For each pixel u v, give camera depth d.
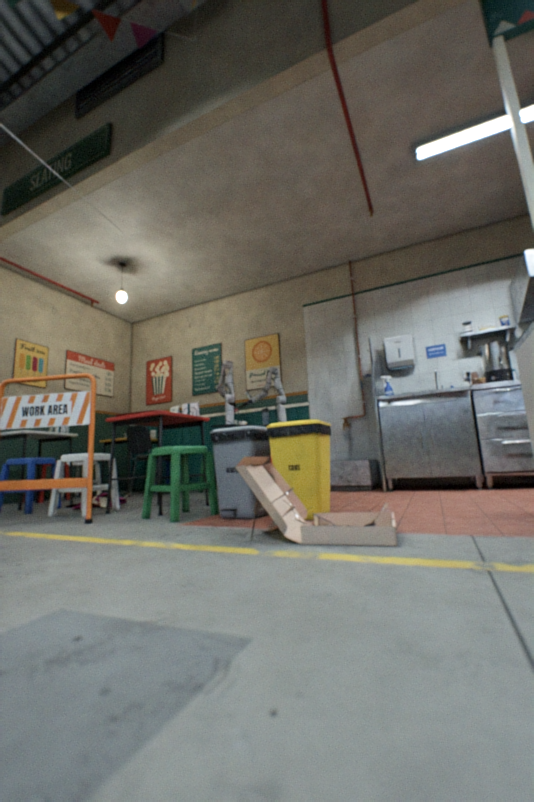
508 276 3.612
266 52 2.265
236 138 2.630
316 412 4.297
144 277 4.504
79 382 4.844
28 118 3.139
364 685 0.490
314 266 4.445
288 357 4.567
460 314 3.759
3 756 0.387
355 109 2.447
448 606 0.733
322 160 2.863
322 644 0.608
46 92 2.928
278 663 0.556
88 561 1.245
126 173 2.895
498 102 2.428
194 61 2.555
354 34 1.998
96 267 4.223
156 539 1.584
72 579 1.042
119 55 2.692
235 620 0.720
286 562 1.124
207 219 3.496
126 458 5.451
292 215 3.499
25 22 3.162
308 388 4.389
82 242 3.744
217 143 2.664
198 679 0.522
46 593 0.927
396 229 3.787
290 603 0.794
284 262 4.324
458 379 3.681
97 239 3.709
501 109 2.480
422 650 0.571
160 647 0.622
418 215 3.577
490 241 3.733
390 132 2.635
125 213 3.352
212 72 2.455
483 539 1.283
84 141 2.973
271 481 1.758
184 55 2.614
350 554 1.180
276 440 2.028
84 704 0.474
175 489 2.093
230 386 3.849
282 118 2.490
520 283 3.213
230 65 2.389
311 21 2.143
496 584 0.837
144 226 3.549
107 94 2.915
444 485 3.600
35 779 0.356
